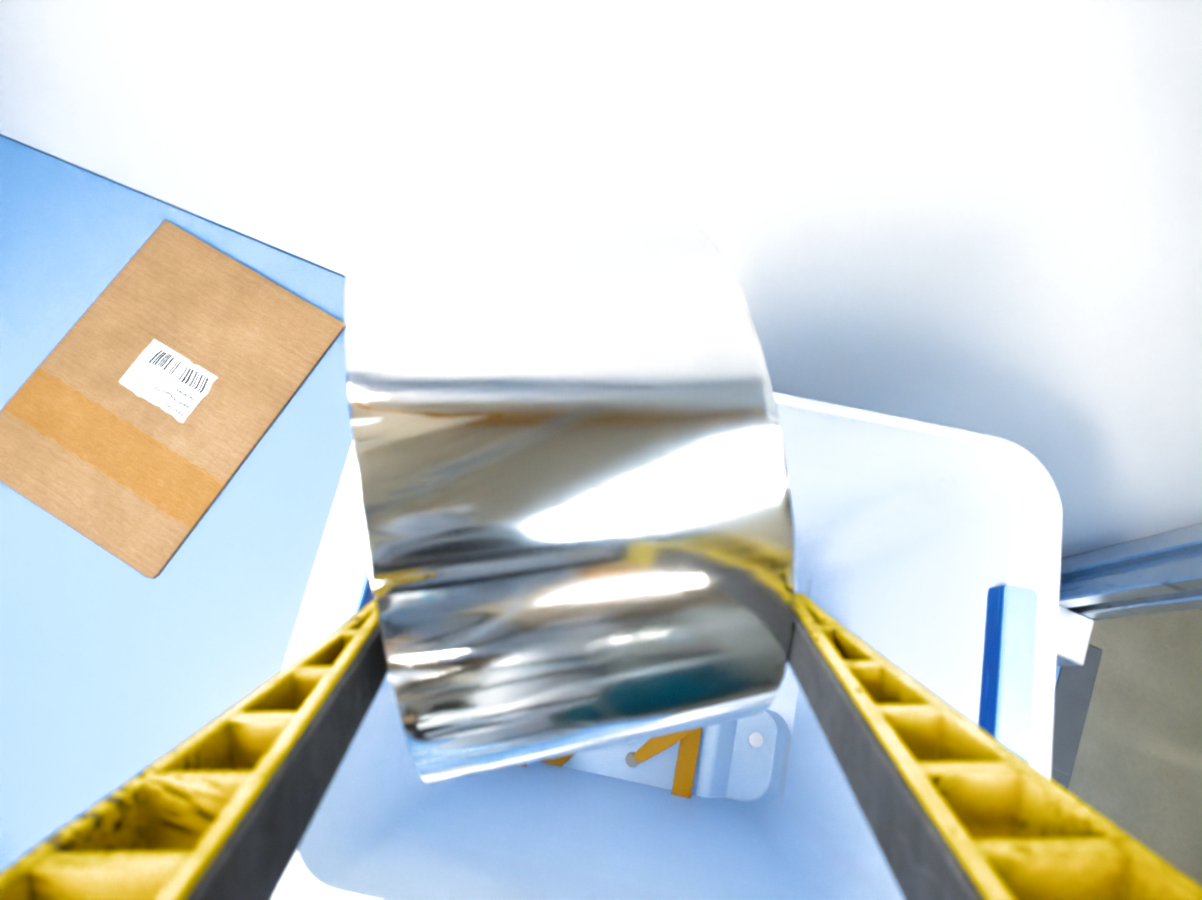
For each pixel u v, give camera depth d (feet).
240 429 2.337
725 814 1.896
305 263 2.508
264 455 2.331
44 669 2.152
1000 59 0.896
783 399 1.229
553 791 1.772
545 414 0.459
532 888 1.172
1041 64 0.881
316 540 2.264
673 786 1.994
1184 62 0.813
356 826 1.224
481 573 0.447
